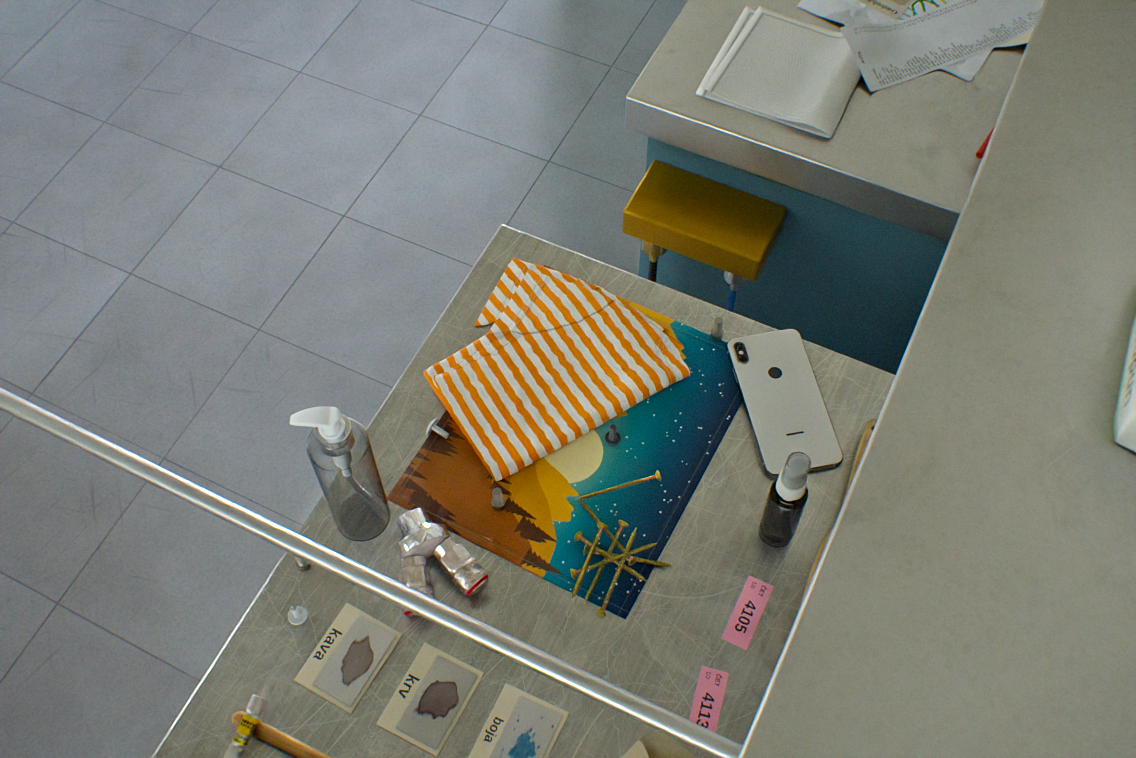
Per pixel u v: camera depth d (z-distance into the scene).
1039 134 0.537
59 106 2.558
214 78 2.592
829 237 1.327
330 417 0.883
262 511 2.040
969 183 1.200
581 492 1.035
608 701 0.423
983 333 0.481
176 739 0.928
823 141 1.232
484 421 1.063
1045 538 0.433
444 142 2.479
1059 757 0.391
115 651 1.912
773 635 0.966
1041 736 0.395
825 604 0.422
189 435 2.121
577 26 2.655
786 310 1.465
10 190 2.434
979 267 0.498
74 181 2.443
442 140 2.482
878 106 1.257
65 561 1.996
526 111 2.521
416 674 0.952
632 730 0.927
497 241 1.183
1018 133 0.538
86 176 2.450
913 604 0.421
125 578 1.979
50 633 1.929
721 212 1.313
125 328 2.246
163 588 1.969
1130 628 0.414
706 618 0.974
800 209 1.313
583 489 1.037
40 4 2.735
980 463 0.450
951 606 0.420
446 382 1.081
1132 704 0.400
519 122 2.504
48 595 1.964
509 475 1.038
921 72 1.282
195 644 1.917
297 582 0.997
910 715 0.400
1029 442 0.454
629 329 1.114
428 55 2.615
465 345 1.119
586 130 2.489
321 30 2.665
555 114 2.515
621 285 1.152
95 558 1.999
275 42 2.647
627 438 1.062
